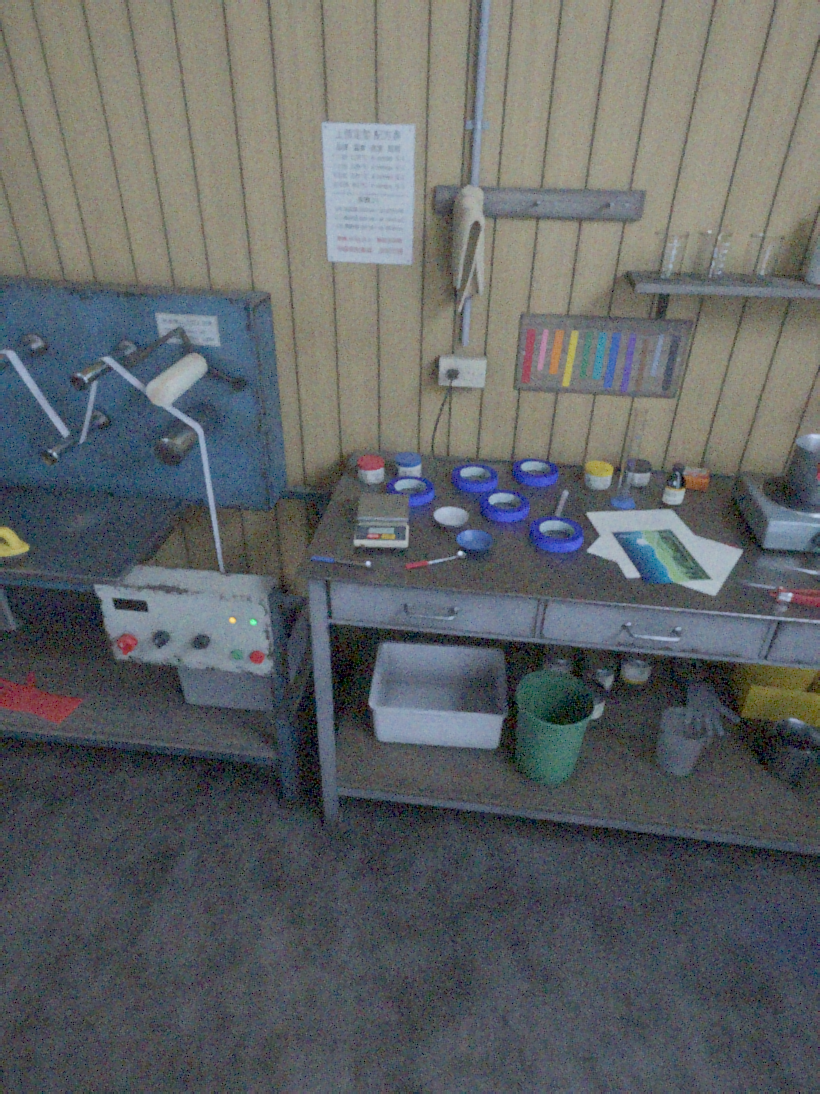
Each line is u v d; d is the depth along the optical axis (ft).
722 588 4.805
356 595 4.933
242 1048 4.901
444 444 6.569
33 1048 4.900
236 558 7.573
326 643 5.221
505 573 4.908
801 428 6.086
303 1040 4.944
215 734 6.379
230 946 5.467
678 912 5.767
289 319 6.131
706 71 4.889
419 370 6.225
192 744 6.277
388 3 4.907
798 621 4.532
